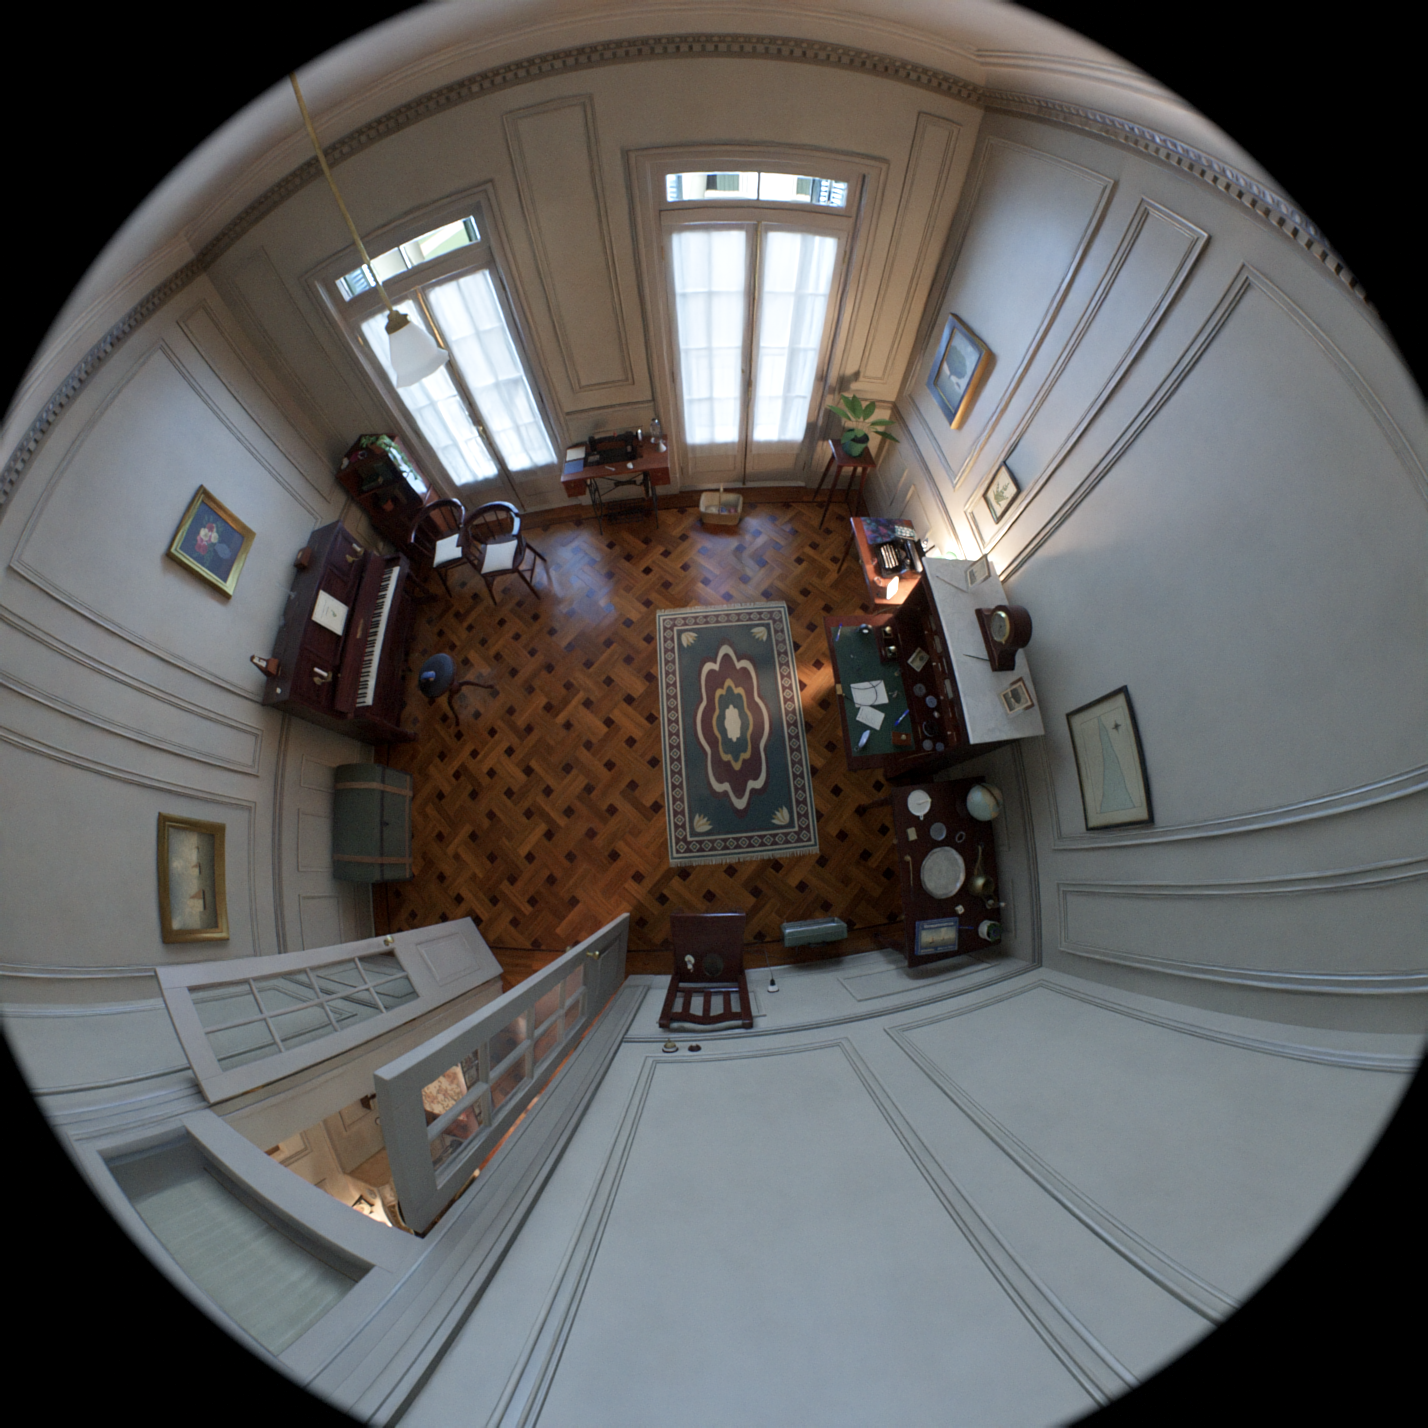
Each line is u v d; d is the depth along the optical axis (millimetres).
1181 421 705
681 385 2732
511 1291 306
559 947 2838
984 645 1944
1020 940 2022
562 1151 862
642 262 1665
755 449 3453
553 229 1340
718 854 3013
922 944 2124
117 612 725
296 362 1449
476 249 1338
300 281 893
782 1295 357
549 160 877
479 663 3397
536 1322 234
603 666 3378
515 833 3047
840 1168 766
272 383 1440
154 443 662
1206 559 807
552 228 1331
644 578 3581
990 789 2098
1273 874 569
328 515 2483
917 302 1912
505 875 2965
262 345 1141
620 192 1183
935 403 2286
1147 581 1111
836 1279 380
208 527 1301
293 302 1005
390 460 2661
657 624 3459
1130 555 1169
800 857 3011
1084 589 1480
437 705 3305
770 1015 2006
